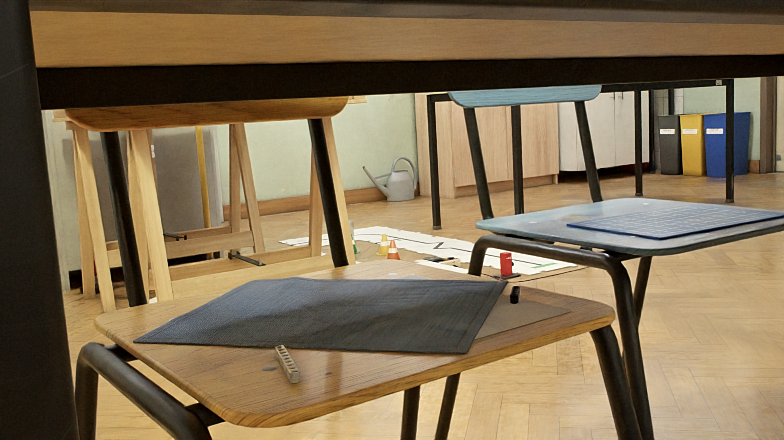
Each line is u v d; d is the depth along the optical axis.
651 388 1.708
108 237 3.132
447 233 3.922
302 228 4.376
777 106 5.773
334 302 0.777
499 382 1.798
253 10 0.129
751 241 3.274
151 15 0.424
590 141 1.452
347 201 5.355
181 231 3.297
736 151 5.743
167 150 3.235
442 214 4.614
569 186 5.691
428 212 4.736
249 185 2.995
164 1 0.114
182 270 2.348
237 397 0.536
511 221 1.249
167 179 3.245
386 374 0.565
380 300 0.774
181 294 2.128
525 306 0.726
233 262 2.437
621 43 0.879
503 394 1.723
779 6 0.191
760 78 5.733
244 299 0.814
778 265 2.808
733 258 2.966
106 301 2.663
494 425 1.561
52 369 0.099
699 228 1.069
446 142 5.348
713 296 2.438
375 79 0.961
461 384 1.799
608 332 0.746
